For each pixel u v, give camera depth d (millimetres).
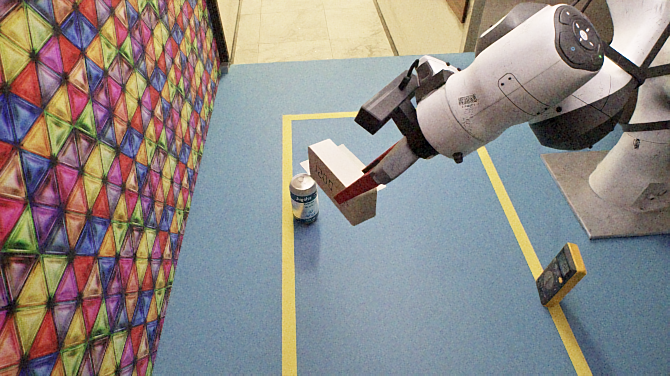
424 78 512
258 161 1217
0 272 445
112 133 708
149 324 808
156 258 861
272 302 905
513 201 1090
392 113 515
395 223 1048
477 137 459
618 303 885
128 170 759
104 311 648
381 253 986
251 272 958
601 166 1084
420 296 907
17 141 482
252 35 3696
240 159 1225
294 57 3414
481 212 1066
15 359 458
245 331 860
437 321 866
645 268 942
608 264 952
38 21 531
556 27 375
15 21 490
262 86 1491
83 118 622
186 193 1078
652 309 873
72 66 601
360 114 496
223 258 986
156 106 910
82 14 635
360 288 923
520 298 898
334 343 839
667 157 953
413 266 960
